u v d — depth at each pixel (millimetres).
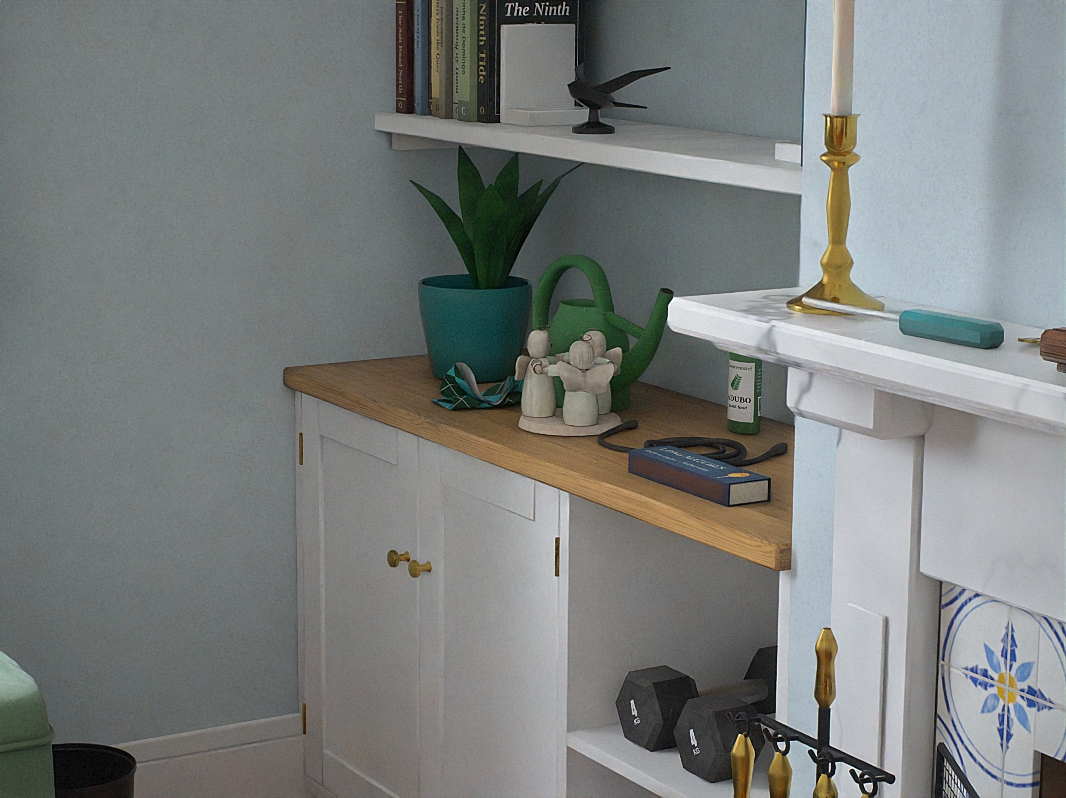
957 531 2295
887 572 2383
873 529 2396
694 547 3098
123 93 3437
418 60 3569
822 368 2187
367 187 3663
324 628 3655
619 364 3213
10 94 3352
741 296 2395
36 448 3459
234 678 3687
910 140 2357
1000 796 2313
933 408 2309
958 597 2339
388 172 3678
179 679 3639
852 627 2432
